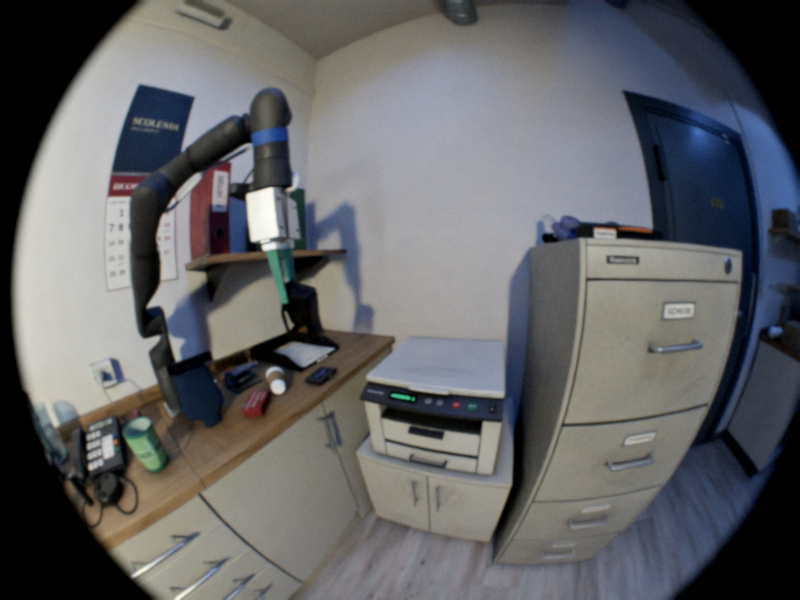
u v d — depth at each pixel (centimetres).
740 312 37.6
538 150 79.5
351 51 97.7
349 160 111.7
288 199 35.7
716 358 19.7
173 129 43.2
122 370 33.4
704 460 40.0
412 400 62.0
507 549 46.7
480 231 95.6
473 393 58.1
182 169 26.7
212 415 42.6
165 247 52.5
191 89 42.3
